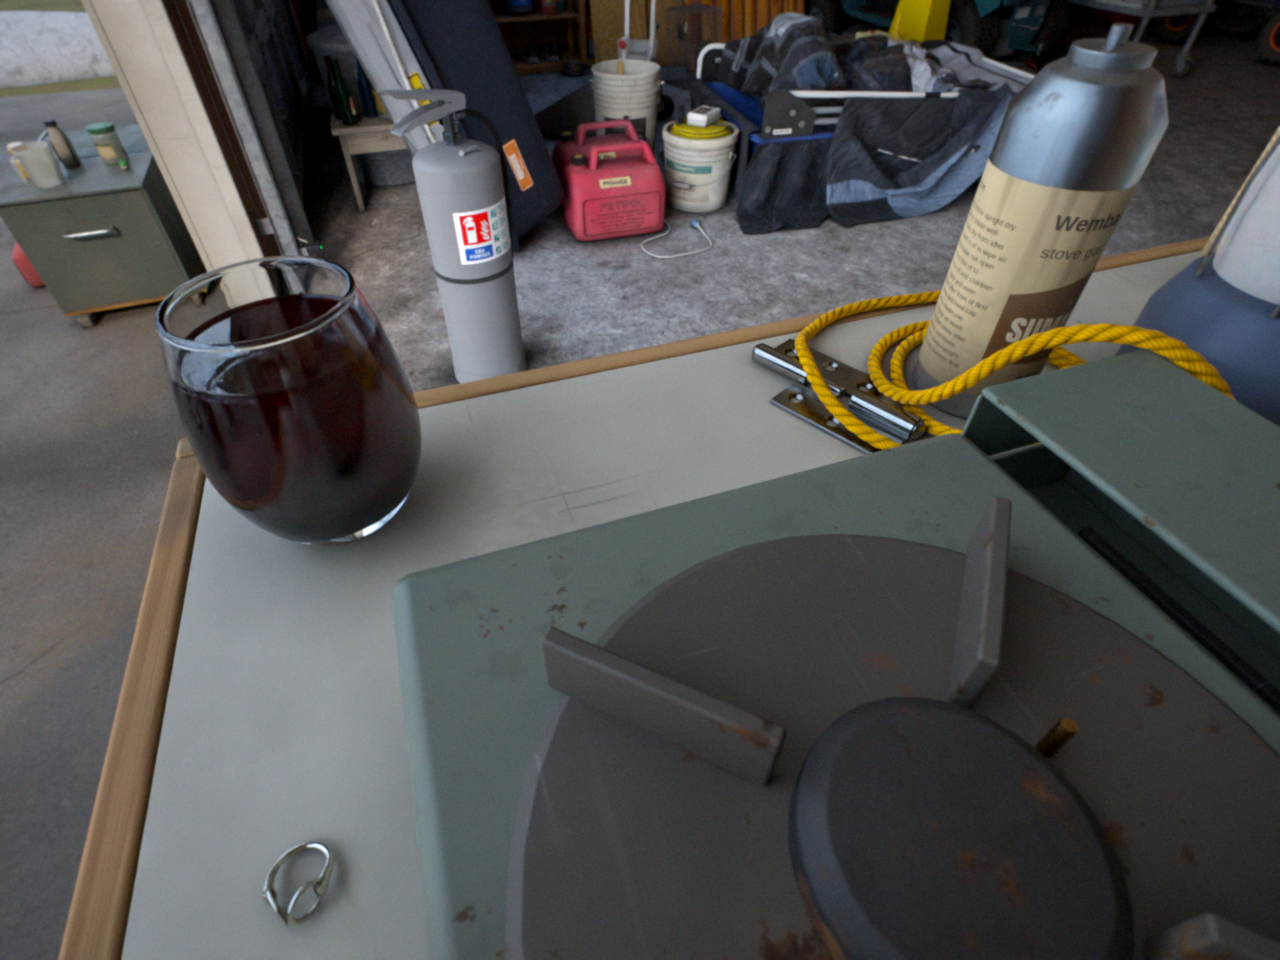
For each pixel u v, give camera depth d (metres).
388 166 2.961
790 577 0.217
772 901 0.151
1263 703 0.187
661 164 3.215
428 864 0.159
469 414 0.410
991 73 3.065
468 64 2.026
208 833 0.234
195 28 1.894
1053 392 0.265
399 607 0.214
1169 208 2.789
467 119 2.111
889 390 0.401
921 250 2.502
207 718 0.266
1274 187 0.332
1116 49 0.288
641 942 0.144
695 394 0.425
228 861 0.228
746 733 0.155
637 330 2.088
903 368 0.445
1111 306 0.505
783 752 0.176
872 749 0.160
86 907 0.217
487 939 0.147
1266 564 0.200
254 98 2.197
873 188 2.717
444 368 1.937
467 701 0.188
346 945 0.210
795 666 0.194
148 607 0.305
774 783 0.170
